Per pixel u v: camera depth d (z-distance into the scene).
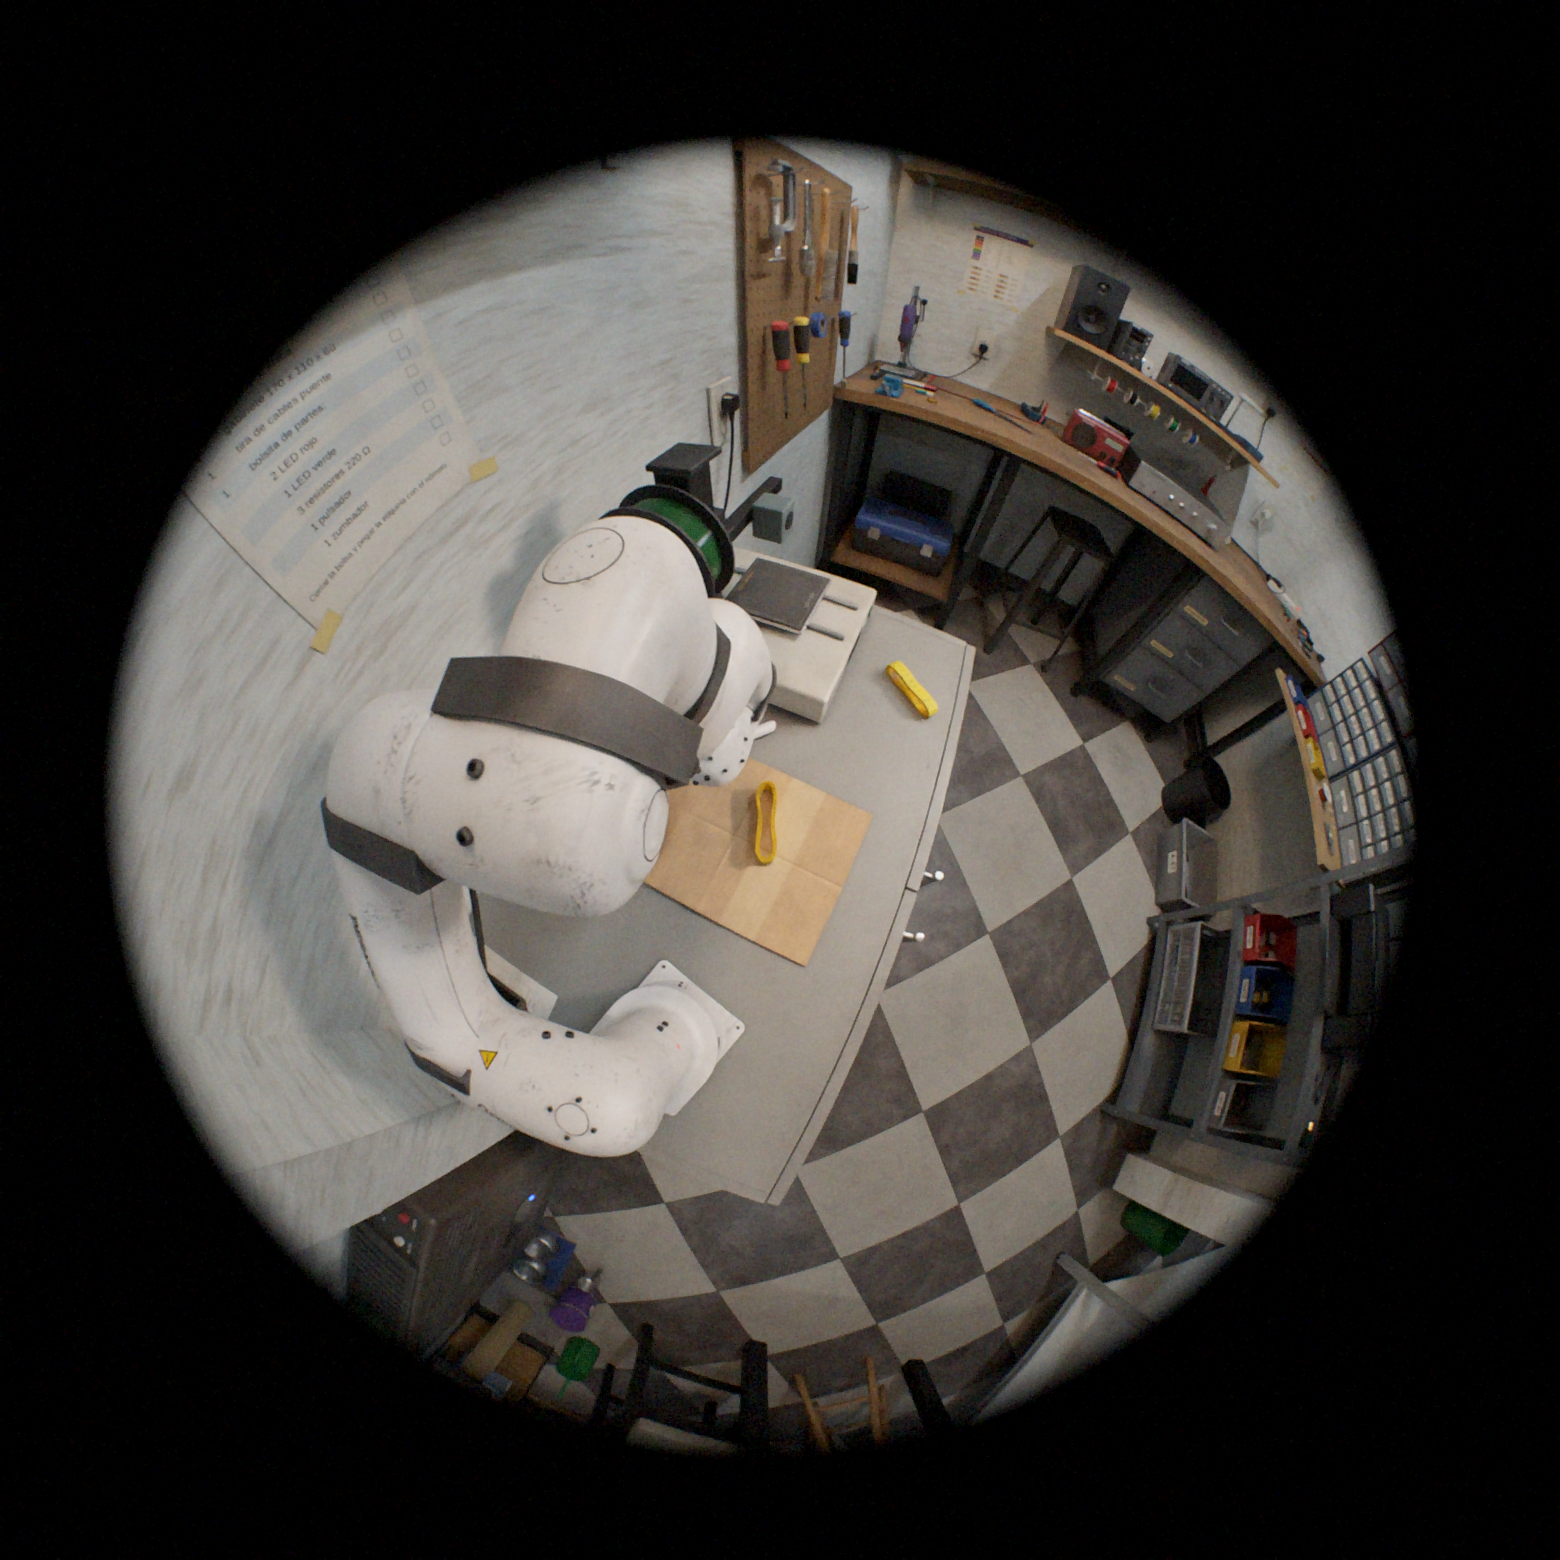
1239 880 0.929
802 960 0.462
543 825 0.106
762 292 0.355
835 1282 0.748
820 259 0.349
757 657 0.271
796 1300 0.719
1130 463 0.707
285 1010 0.196
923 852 0.512
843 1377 0.523
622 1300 0.693
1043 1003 1.082
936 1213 0.838
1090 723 1.459
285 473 0.095
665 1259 0.785
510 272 0.119
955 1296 0.674
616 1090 0.187
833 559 1.514
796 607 0.550
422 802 0.107
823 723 0.575
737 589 0.563
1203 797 1.077
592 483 0.384
